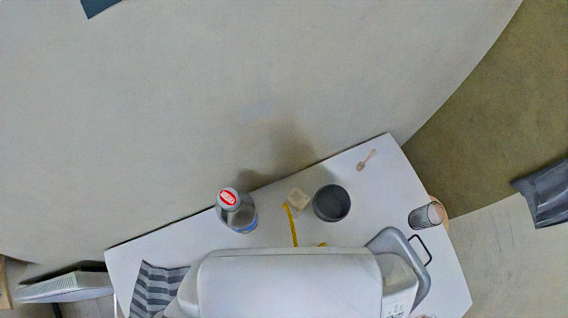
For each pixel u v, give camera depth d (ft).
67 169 0.523
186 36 0.455
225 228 1.600
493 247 2.079
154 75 0.503
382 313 0.364
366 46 0.820
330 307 0.181
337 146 1.885
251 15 0.493
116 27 0.306
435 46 1.017
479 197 2.293
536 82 0.960
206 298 0.189
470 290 2.591
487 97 1.736
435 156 2.997
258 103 0.880
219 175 1.303
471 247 2.566
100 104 0.450
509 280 1.676
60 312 2.019
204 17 0.431
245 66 0.665
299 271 0.195
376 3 0.595
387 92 1.347
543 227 1.099
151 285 1.270
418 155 3.378
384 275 0.474
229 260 0.212
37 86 0.228
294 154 1.581
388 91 1.340
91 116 0.455
